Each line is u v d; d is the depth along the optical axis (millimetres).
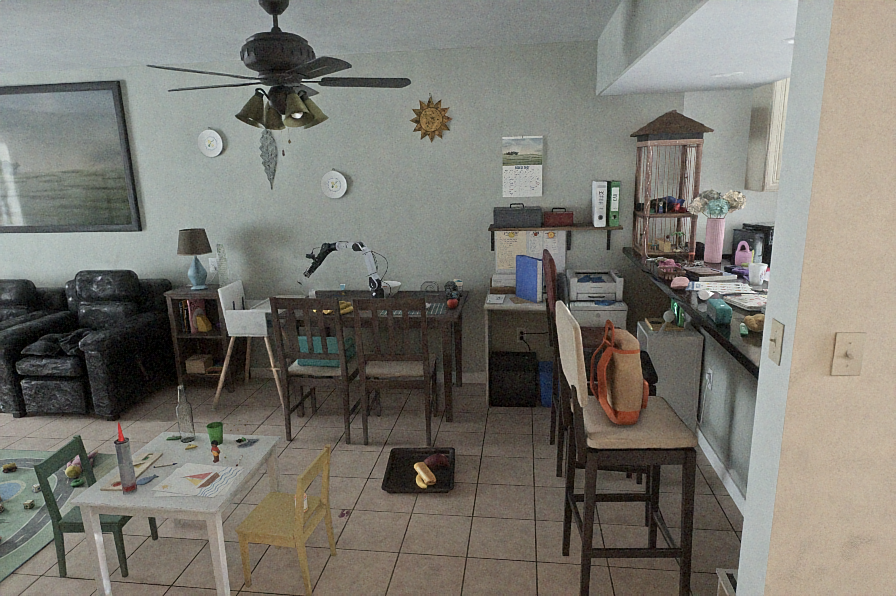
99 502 2213
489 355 4208
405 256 4440
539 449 3514
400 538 2717
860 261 1420
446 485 3149
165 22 3118
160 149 4504
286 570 2524
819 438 1535
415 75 4120
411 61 4102
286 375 3628
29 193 4729
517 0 2887
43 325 4303
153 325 4391
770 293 1629
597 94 3915
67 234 4783
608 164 4086
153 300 4591
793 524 1601
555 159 4126
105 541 2758
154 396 4511
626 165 4071
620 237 4192
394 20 3218
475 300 4447
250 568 2543
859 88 1333
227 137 4410
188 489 2282
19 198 4752
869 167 1369
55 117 4545
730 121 3916
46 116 4553
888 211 1385
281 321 4415
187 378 4569
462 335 4527
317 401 4326
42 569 2575
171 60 4203
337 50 4012
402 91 4158
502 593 2353
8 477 3354
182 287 4586
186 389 4637
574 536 2695
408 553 2614
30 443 3784
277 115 2929
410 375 3550
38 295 4757
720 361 3175
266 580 2466
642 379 2079
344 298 4272
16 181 4719
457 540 2691
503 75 4041
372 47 3943
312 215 4463
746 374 2804
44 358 4017
